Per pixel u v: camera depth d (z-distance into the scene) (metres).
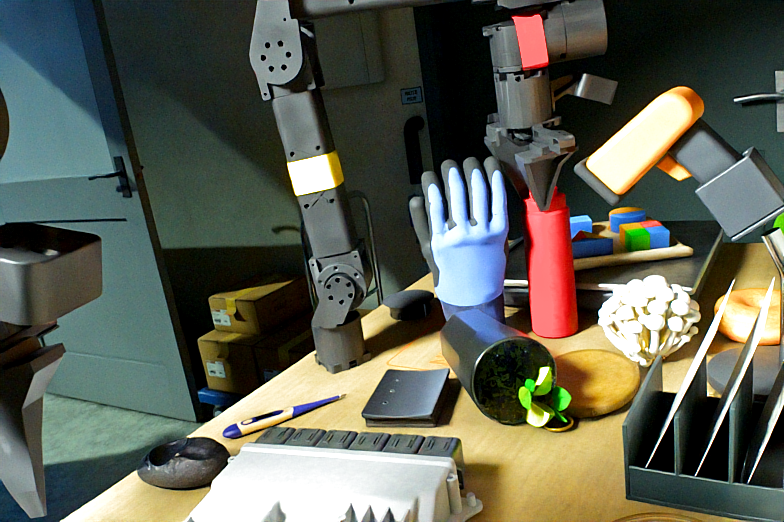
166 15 2.708
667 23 1.841
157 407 2.820
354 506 0.503
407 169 2.335
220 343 2.491
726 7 1.750
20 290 0.247
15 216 2.914
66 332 3.017
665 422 0.540
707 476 0.520
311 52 0.738
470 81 2.199
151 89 2.887
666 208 1.999
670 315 0.727
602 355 0.698
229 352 2.482
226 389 2.560
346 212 0.779
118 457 2.553
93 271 0.278
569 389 0.662
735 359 0.670
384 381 0.728
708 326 0.784
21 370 0.323
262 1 0.691
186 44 2.700
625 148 0.620
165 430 2.709
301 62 0.705
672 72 1.875
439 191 0.760
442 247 0.758
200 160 2.865
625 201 2.056
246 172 2.745
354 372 0.809
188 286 3.172
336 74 2.224
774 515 0.456
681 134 0.597
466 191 0.756
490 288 0.783
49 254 0.261
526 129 0.744
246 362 2.449
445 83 2.206
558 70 2.040
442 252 0.762
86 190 2.607
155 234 2.527
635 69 1.924
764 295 0.750
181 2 2.645
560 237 0.777
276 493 0.529
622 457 0.569
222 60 2.626
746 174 0.579
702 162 0.603
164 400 2.780
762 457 0.529
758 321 0.497
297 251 2.733
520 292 0.902
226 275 3.007
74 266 0.265
